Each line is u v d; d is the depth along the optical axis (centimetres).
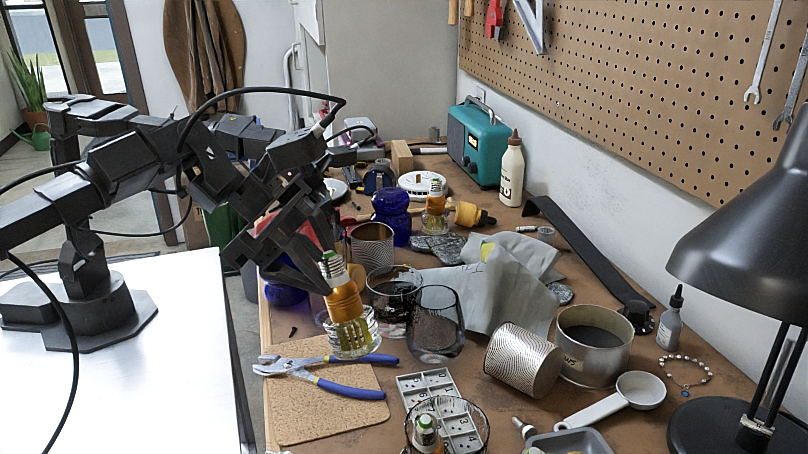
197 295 119.7
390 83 170.0
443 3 163.5
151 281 125.1
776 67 64.4
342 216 120.3
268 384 76.6
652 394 73.0
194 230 296.8
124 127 90.1
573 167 114.4
